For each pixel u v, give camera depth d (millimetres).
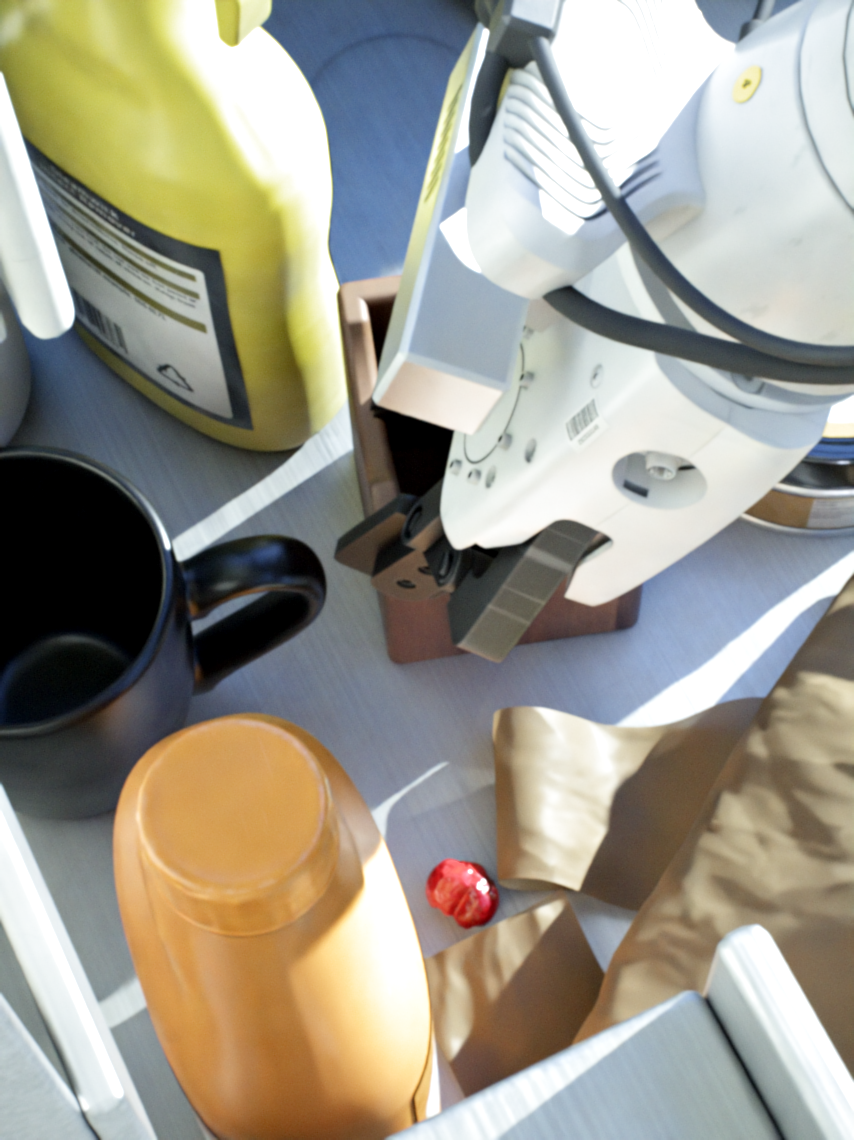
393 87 838
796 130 480
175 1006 523
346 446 785
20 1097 202
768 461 538
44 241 411
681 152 503
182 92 630
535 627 744
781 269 493
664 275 473
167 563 656
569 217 483
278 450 778
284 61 652
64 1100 210
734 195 494
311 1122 522
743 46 506
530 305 561
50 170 687
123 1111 221
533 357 573
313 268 705
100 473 667
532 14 489
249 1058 513
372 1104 525
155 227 670
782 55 488
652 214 497
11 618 740
